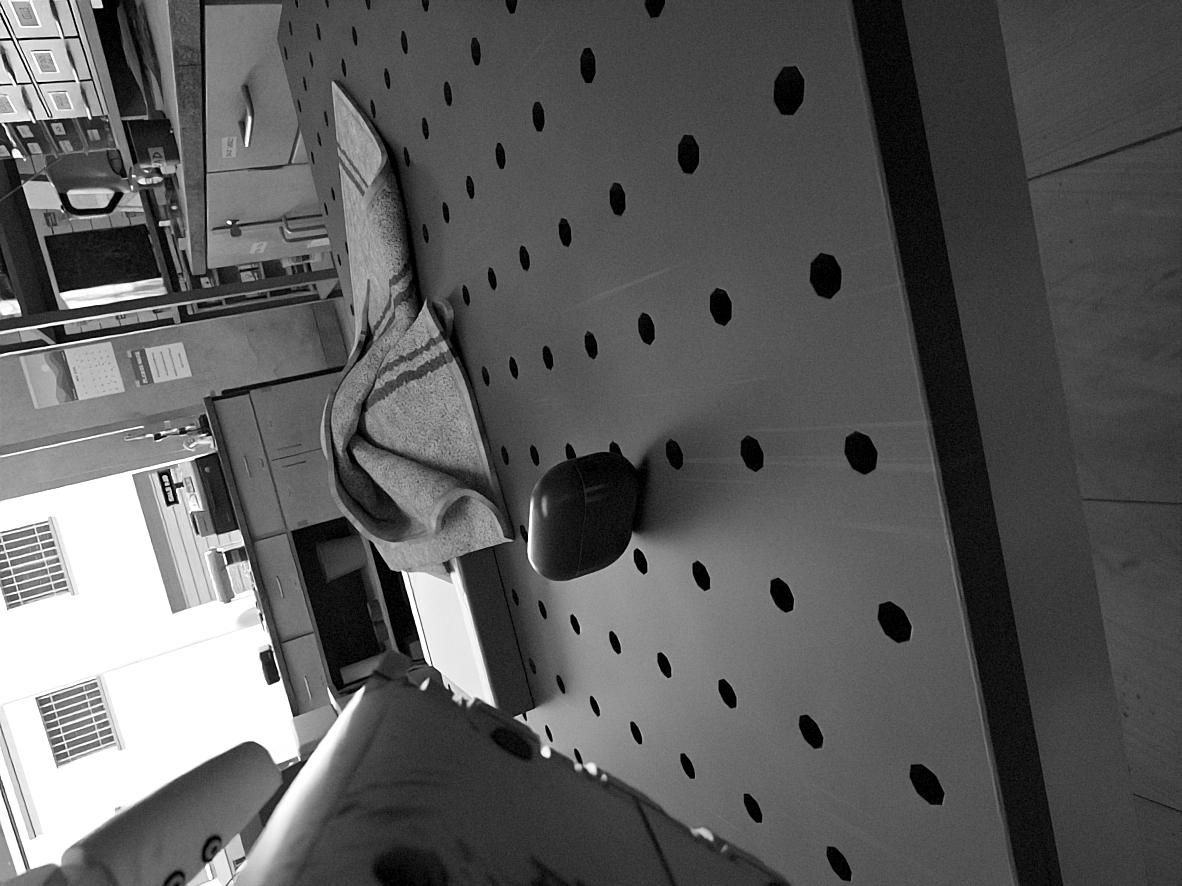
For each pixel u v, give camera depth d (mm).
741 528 290
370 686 103
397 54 492
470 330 500
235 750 122
